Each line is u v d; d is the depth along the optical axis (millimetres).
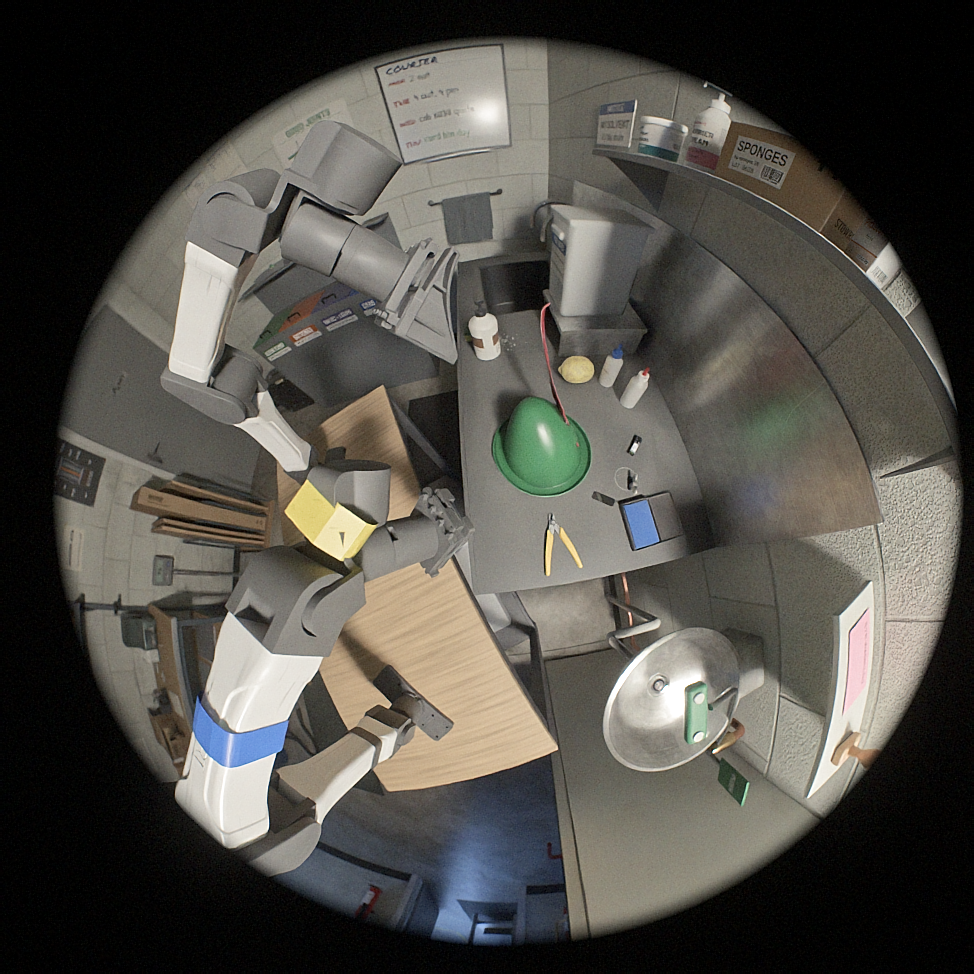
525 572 457
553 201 502
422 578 449
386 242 129
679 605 593
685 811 165
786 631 233
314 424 1778
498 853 625
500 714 357
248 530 1401
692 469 491
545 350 394
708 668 323
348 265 122
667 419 535
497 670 386
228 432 1396
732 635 341
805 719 128
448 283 168
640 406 551
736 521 368
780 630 246
